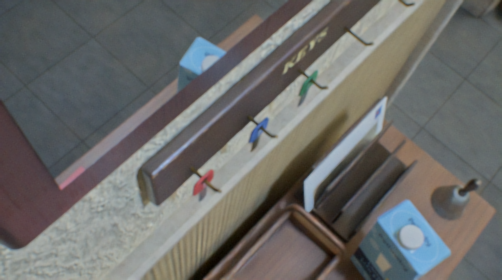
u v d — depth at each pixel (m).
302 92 0.473
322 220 0.921
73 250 0.383
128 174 0.364
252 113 0.448
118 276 0.499
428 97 2.013
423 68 2.066
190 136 0.379
